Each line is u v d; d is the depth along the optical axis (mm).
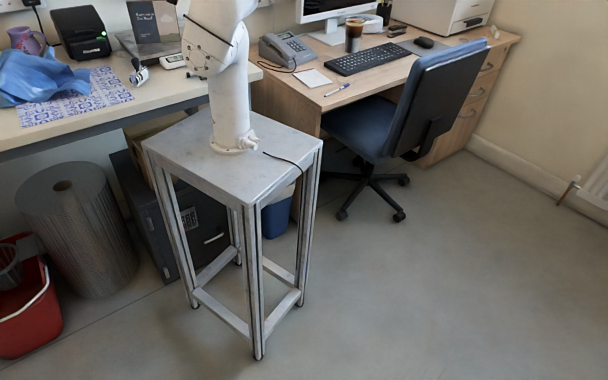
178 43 1141
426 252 1704
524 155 2074
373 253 1695
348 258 1670
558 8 1695
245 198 779
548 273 1623
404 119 1350
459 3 1713
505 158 2159
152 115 1001
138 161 1286
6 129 820
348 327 1414
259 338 1195
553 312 1476
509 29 1900
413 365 1307
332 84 1388
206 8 616
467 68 1345
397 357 1328
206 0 609
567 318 1456
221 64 692
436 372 1290
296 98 1406
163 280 1515
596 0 1573
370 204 1948
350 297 1515
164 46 1119
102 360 1305
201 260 1589
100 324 1408
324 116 1757
